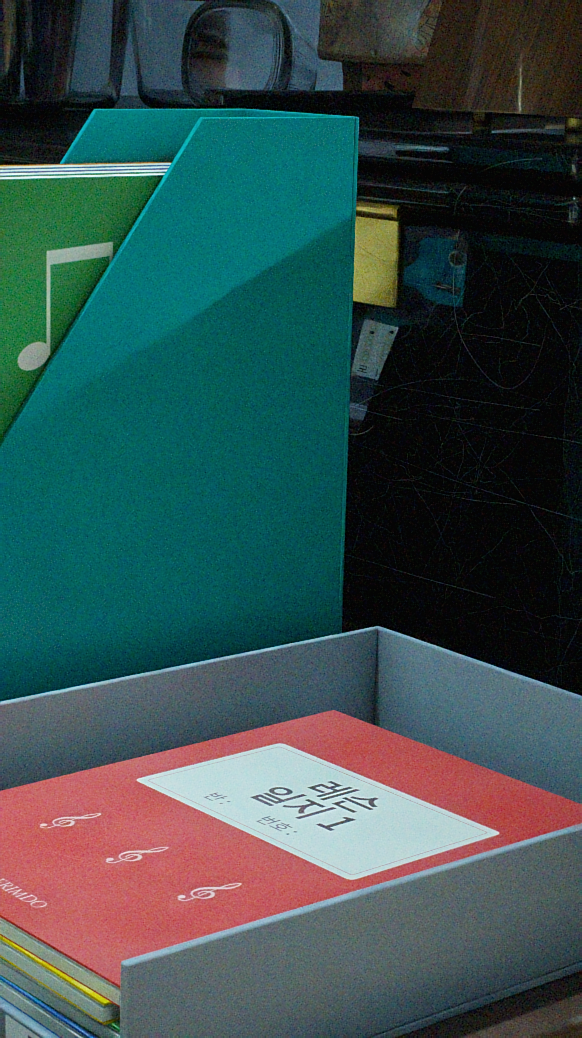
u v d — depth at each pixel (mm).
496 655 1125
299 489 1059
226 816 873
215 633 1042
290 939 720
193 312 997
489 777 928
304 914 722
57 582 977
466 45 1220
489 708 1010
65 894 791
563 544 1077
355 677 1064
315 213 1032
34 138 1407
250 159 1001
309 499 1064
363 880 811
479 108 1212
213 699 1008
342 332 1057
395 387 1162
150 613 1015
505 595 1114
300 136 1017
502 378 1096
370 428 1182
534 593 1097
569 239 1050
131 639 1011
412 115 1339
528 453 1088
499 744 1008
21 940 762
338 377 1061
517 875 787
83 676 997
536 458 1084
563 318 1058
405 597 1176
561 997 799
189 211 984
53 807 878
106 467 982
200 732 1007
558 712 975
